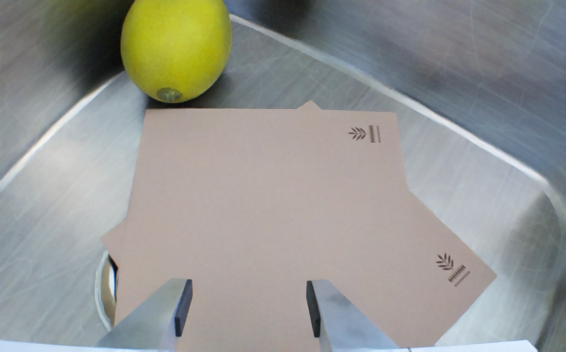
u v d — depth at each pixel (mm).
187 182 265
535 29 249
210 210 259
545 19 241
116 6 282
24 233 248
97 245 253
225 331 230
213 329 229
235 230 256
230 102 315
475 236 294
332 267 255
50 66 256
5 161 257
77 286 240
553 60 258
